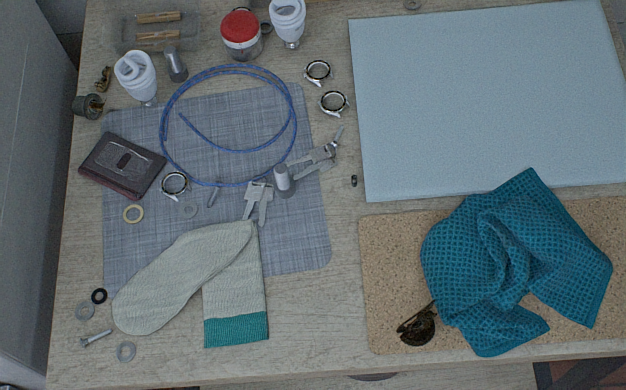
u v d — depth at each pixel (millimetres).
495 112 1065
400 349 924
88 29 1200
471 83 1091
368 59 1121
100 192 1060
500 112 1065
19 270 1004
